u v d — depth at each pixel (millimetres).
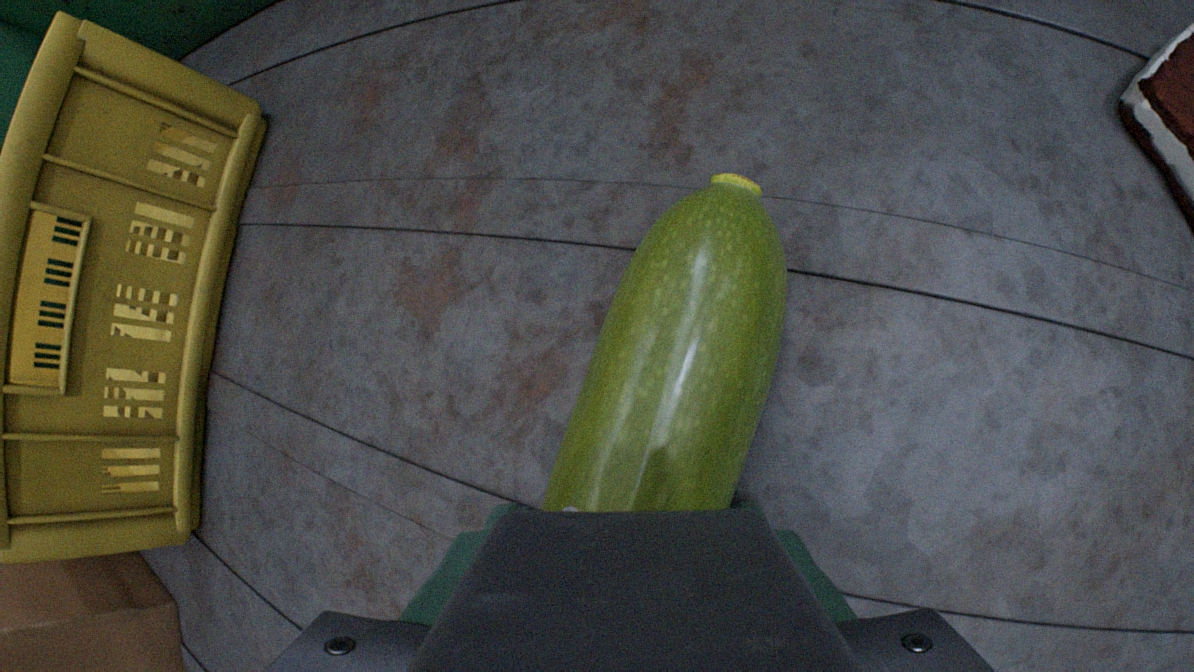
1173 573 94
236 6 308
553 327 188
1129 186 113
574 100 194
